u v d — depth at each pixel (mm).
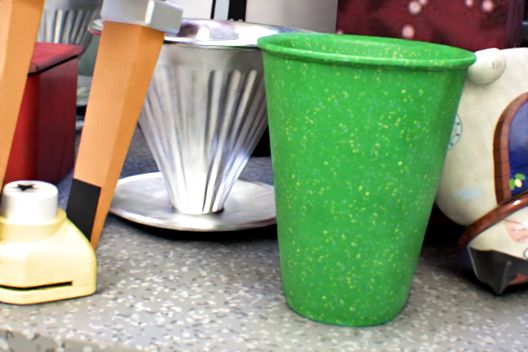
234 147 447
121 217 463
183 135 438
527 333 344
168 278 382
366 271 336
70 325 327
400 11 456
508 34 450
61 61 497
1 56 336
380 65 312
